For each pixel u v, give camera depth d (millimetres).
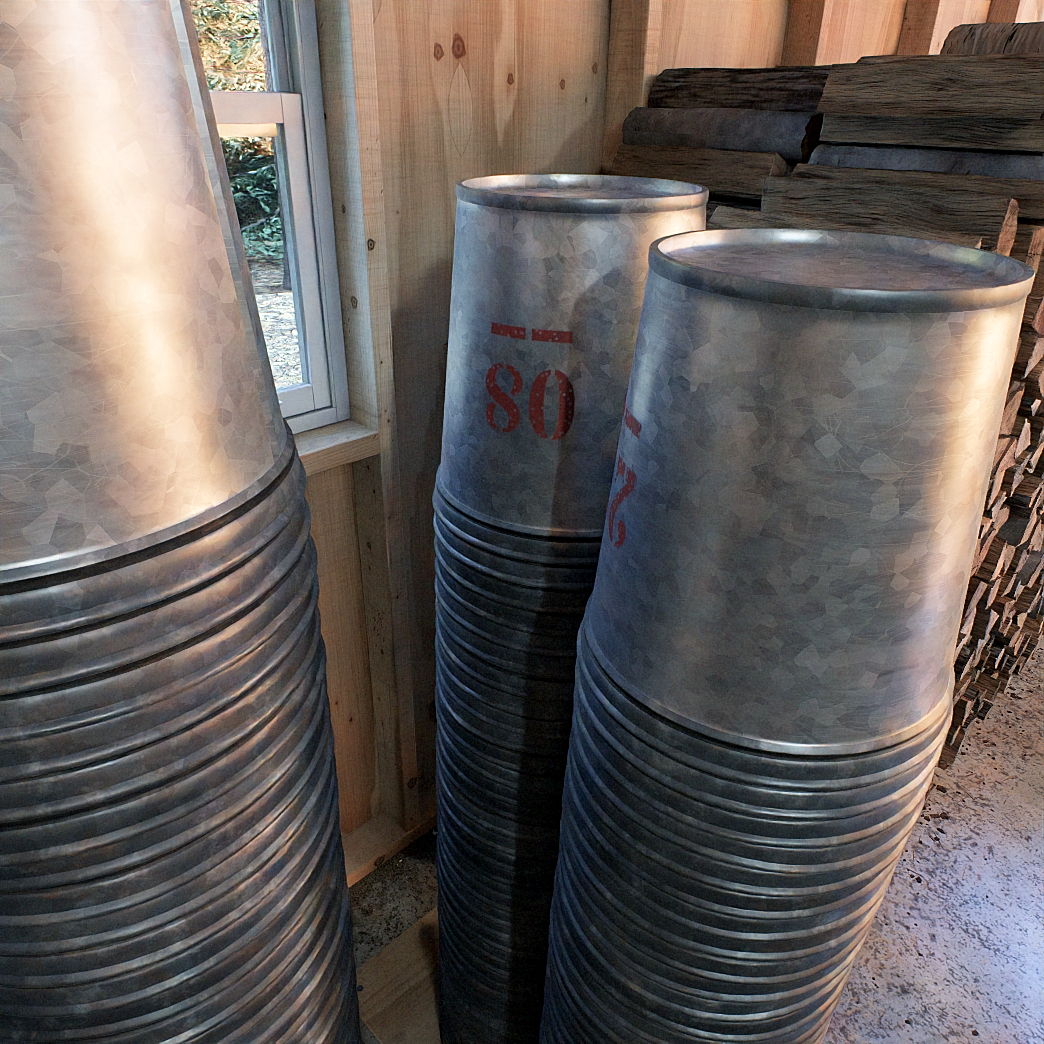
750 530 499
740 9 1727
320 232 1198
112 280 352
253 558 449
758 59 1831
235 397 426
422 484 1543
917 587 508
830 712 534
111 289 353
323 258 1216
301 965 614
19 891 450
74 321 345
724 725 553
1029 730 2114
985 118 1055
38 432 349
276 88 1125
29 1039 508
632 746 607
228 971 545
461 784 1002
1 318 329
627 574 582
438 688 999
